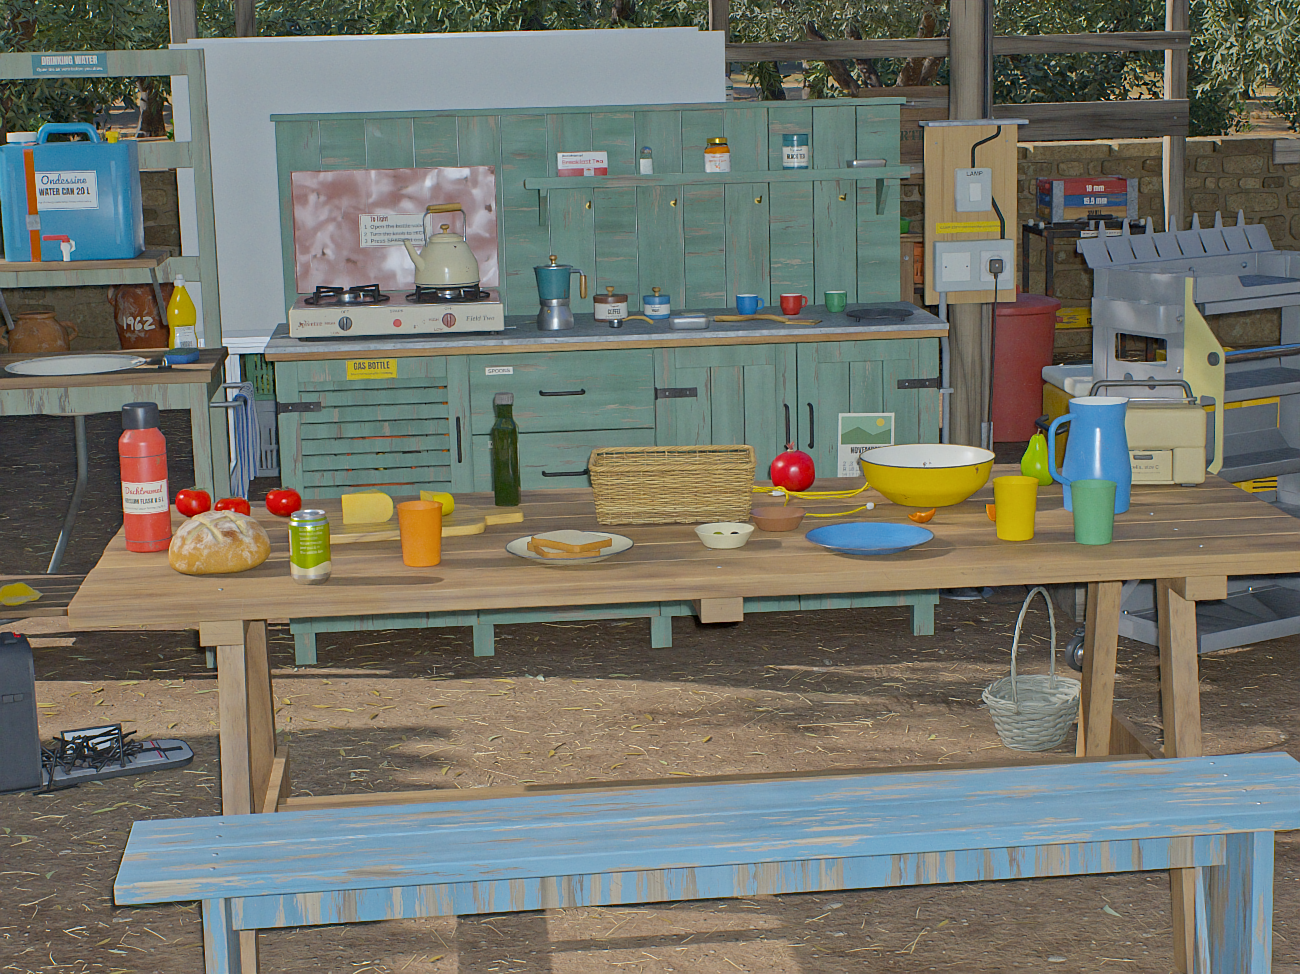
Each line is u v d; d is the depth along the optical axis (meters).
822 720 5.576
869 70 20.971
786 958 4.141
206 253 6.428
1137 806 3.531
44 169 6.124
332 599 3.713
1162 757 4.283
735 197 6.562
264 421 8.897
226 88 6.688
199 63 6.331
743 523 4.176
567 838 3.451
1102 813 3.503
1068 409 6.410
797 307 6.390
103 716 5.770
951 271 6.492
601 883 3.530
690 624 6.522
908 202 11.599
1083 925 4.262
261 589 3.759
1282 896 4.383
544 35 6.755
